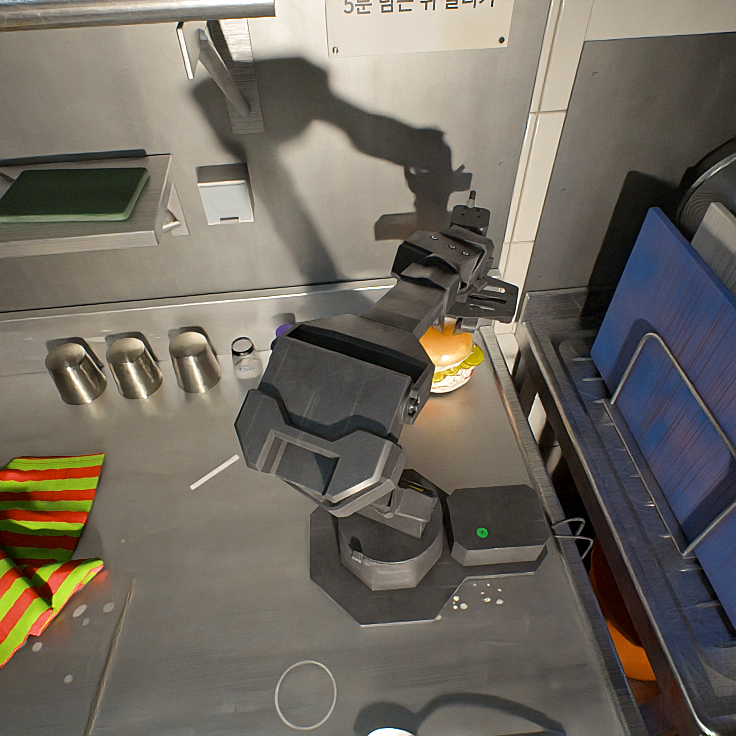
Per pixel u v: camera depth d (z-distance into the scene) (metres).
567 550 0.697
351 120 0.699
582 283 0.954
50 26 0.337
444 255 0.511
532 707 0.597
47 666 0.632
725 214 0.712
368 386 0.331
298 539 0.728
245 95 0.657
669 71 0.700
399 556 0.624
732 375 0.606
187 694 0.611
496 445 0.819
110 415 0.868
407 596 0.666
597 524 0.765
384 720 0.592
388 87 0.675
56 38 0.596
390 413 0.323
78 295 0.849
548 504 0.740
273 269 0.856
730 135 0.777
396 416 0.326
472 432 0.836
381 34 0.627
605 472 0.784
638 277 0.767
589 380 0.903
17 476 0.788
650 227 0.728
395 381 0.328
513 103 0.707
